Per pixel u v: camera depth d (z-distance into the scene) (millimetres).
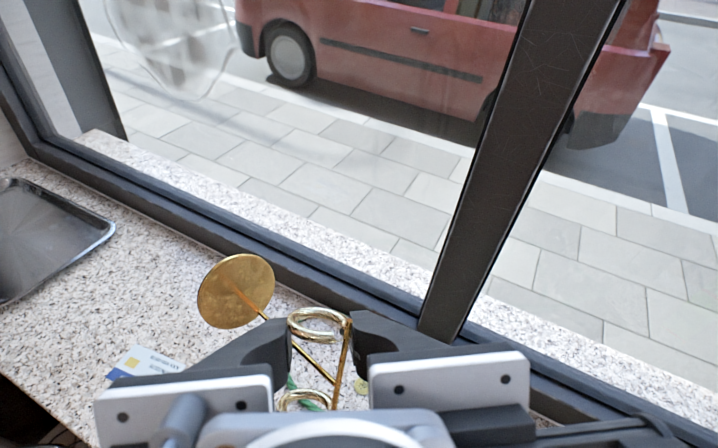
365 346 149
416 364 101
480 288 453
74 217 714
